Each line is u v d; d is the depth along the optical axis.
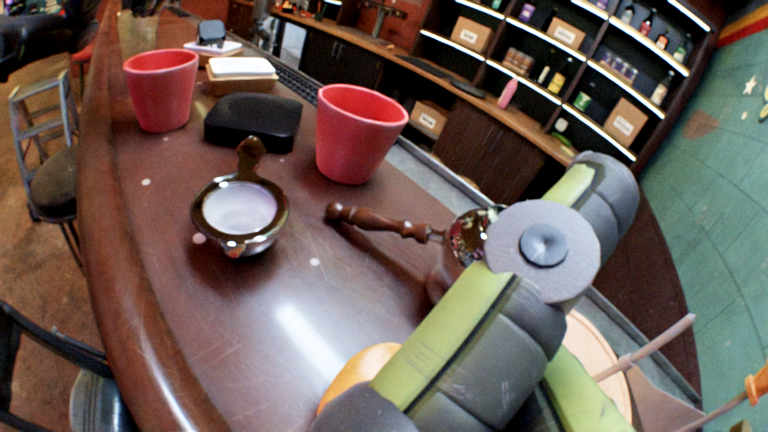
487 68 1.923
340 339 0.203
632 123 1.340
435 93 2.482
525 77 1.703
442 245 0.226
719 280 0.401
